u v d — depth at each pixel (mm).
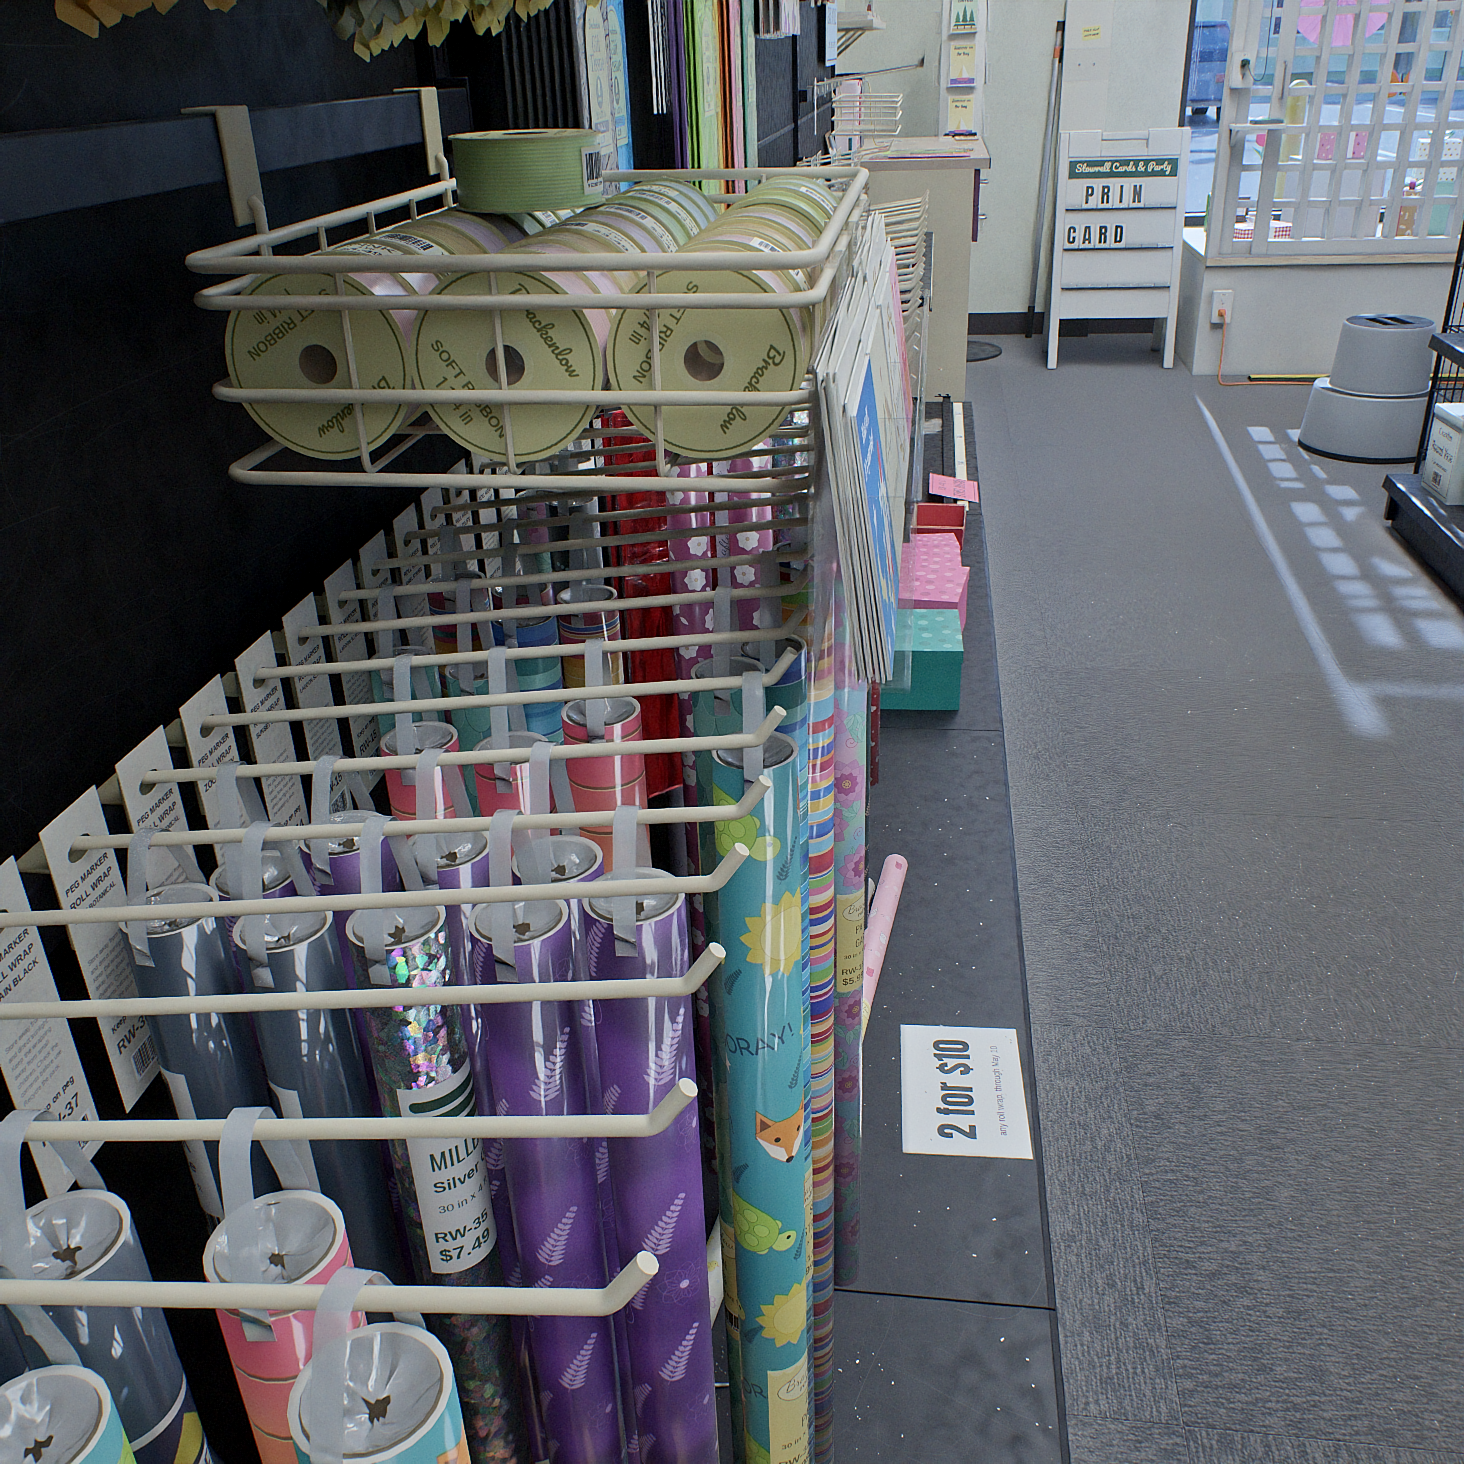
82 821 467
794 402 508
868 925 1802
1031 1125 1501
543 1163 482
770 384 525
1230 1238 1537
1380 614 3138
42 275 496
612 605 600
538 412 534
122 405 547
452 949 503
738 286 510
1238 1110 1718
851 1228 1188
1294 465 4224
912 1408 1195
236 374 545
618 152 1059
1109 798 2430
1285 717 2688
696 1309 515
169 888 485
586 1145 492
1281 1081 1762
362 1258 524
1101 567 3480
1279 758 2539
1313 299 5186
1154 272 5393
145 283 561
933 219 4317
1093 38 5591
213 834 454
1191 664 2929
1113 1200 1593
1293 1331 1424
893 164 4260
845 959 1052
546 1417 554
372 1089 542
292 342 535
